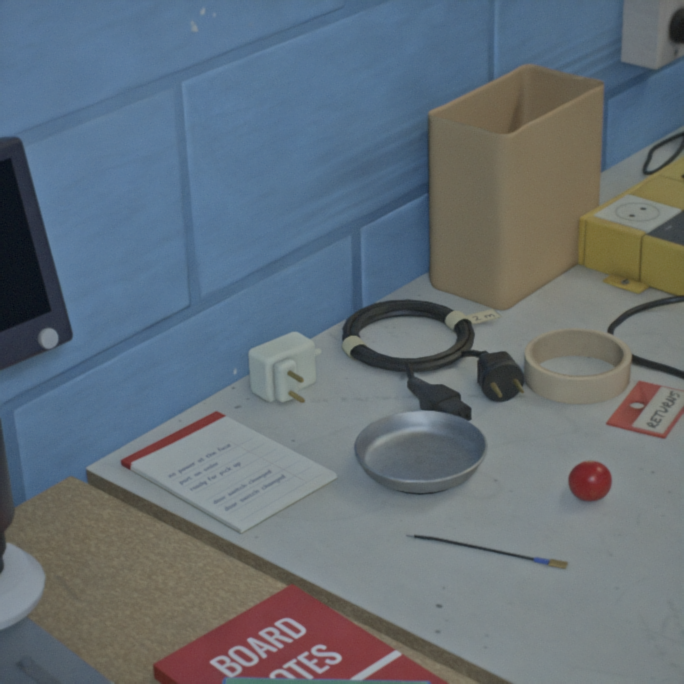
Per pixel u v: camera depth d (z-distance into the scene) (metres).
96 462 1.382
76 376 1.345
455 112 1.580
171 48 1.315
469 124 1.603
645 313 1.568
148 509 1.339
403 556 1.258
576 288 1.615
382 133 1.545
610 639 1.168
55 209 1.274
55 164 1.262
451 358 1.488
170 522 1.325
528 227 1.569
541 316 1.570
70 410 1.349
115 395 1.382
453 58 1.592
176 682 1.111
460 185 1.553
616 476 1.339
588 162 1.617
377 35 1.499
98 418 1.375
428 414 1.386
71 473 1.370
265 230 1.462
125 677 1.135
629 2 1.777
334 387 1.472
